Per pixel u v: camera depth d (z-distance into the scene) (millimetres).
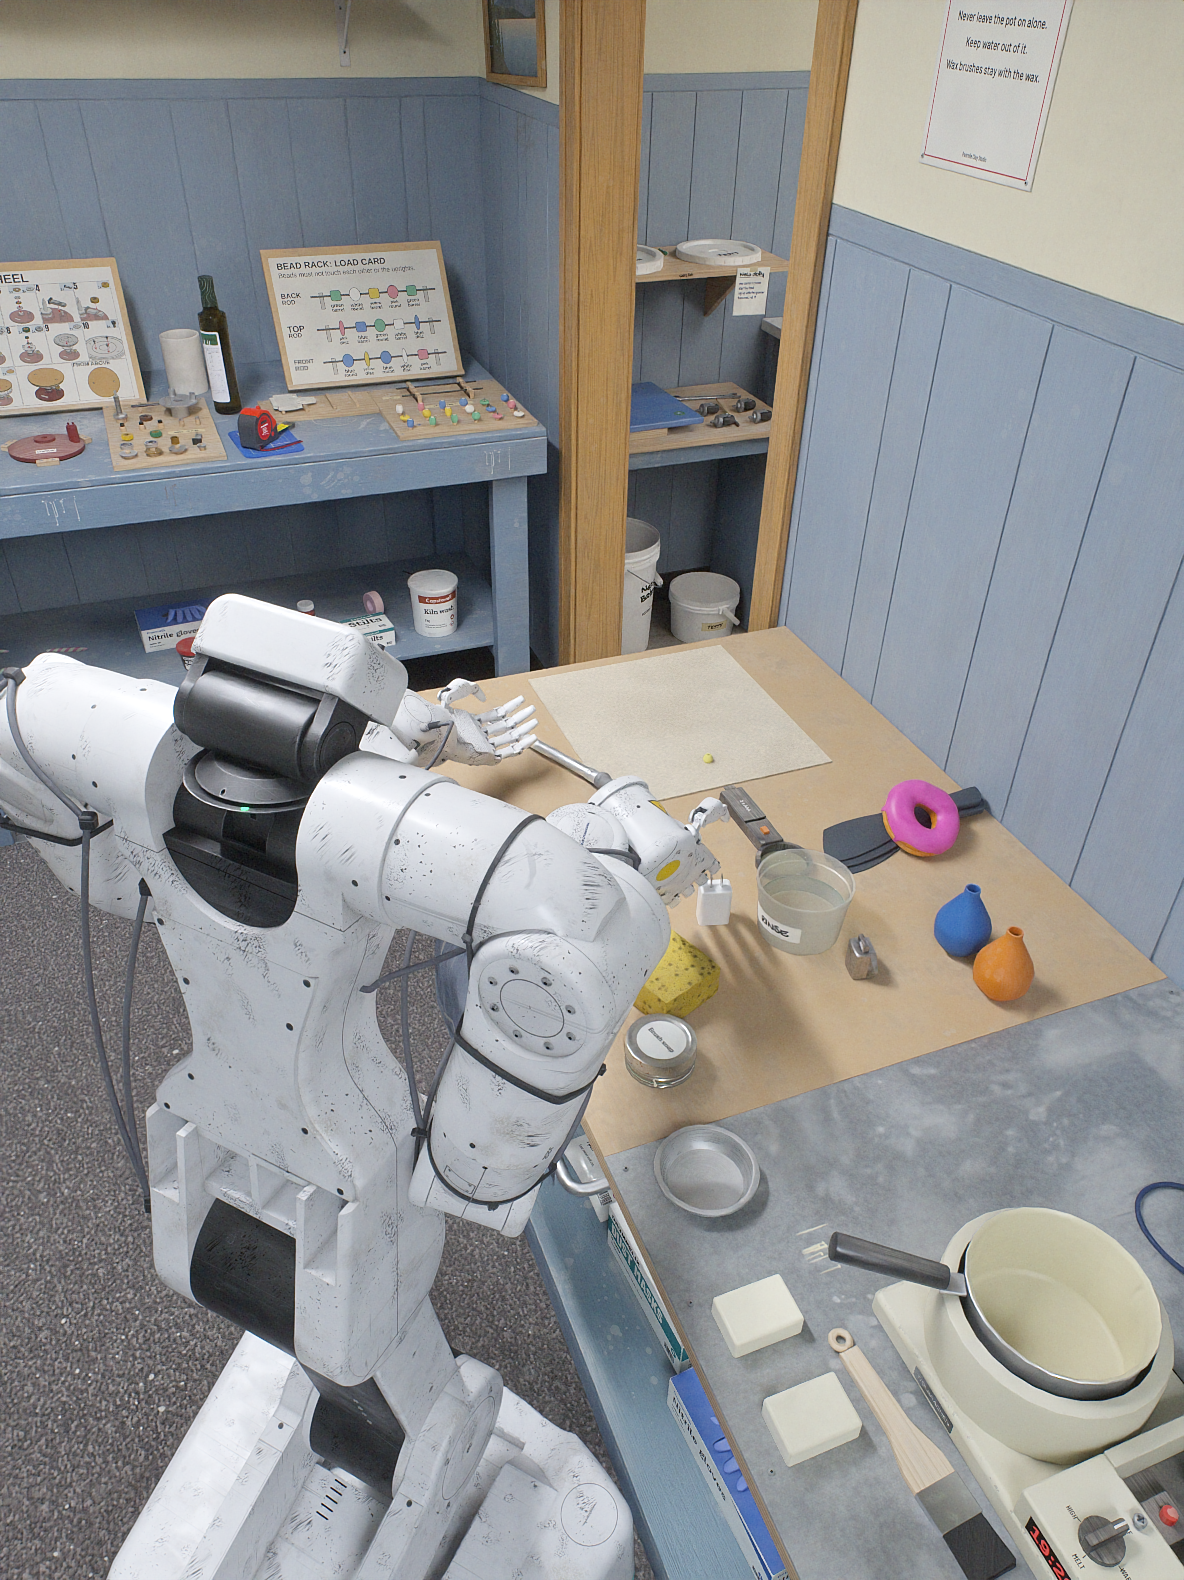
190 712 754
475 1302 1942
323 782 728
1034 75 1271
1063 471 1346
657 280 3075
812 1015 1289
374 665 744
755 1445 922
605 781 1598
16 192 2715
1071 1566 801
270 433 2603
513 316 3051
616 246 2564
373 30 2795
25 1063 2329
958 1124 1175
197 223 2880
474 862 686
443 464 2695
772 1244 1063
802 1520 881
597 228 2528
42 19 2565
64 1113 2233
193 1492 1353
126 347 2771
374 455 2628
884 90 1508
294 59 2769
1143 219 1180
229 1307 960
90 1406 1799
